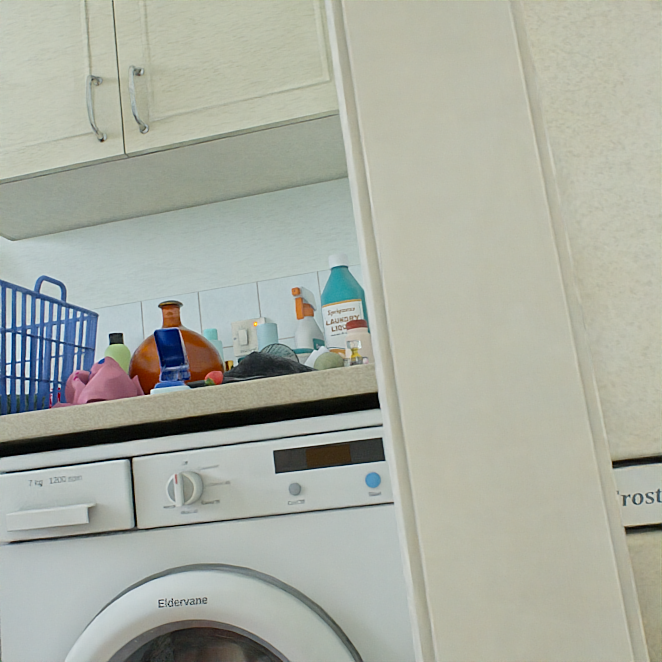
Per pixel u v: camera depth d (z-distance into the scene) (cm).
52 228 157.4
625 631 31.9
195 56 123.8
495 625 33.0
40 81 129.5
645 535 68.4
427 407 35.1
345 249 146.5
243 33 122.6
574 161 74.7
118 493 83.6
